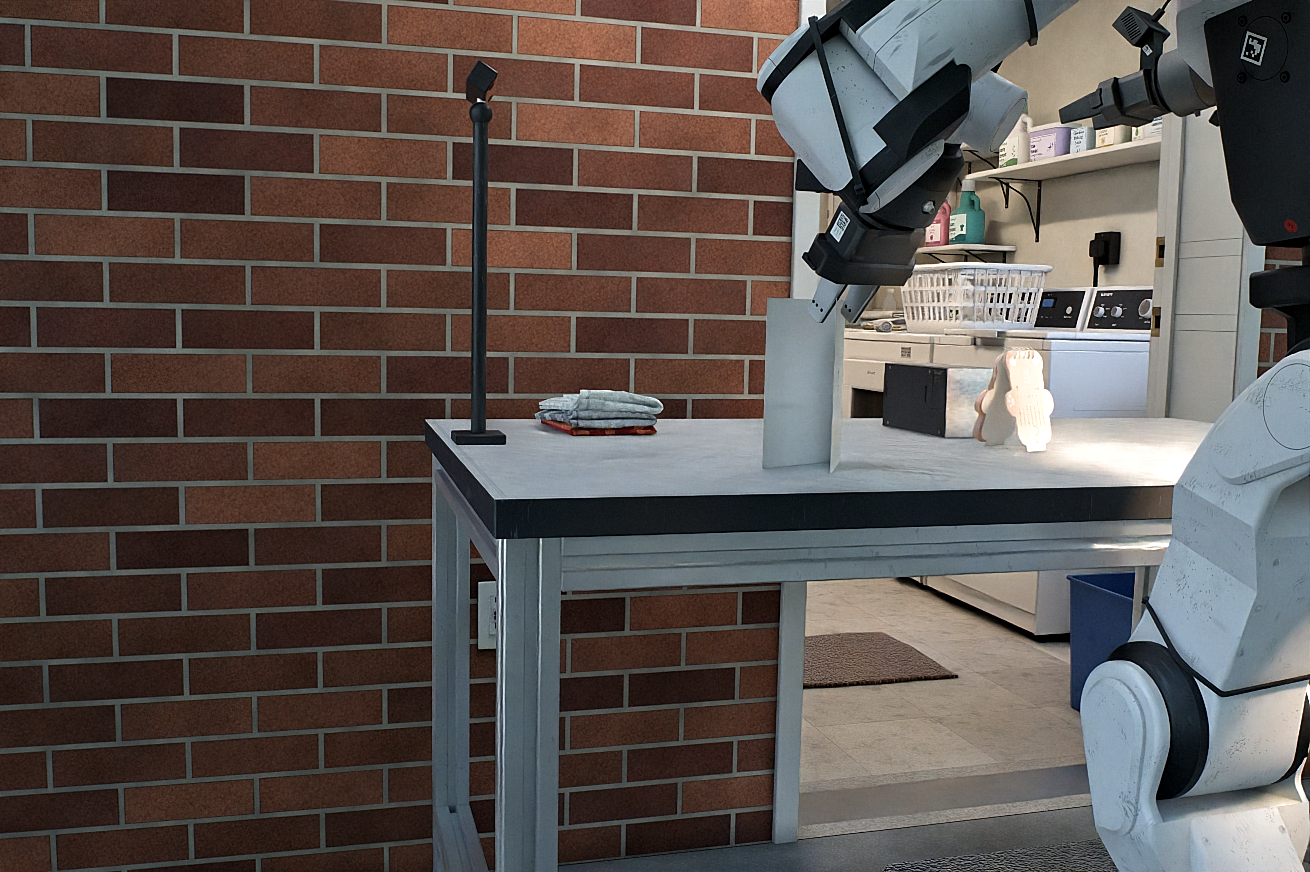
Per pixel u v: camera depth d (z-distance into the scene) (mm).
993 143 1055
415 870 1968
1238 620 985
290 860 1909
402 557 1909
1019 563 1150
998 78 1041
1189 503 1009
